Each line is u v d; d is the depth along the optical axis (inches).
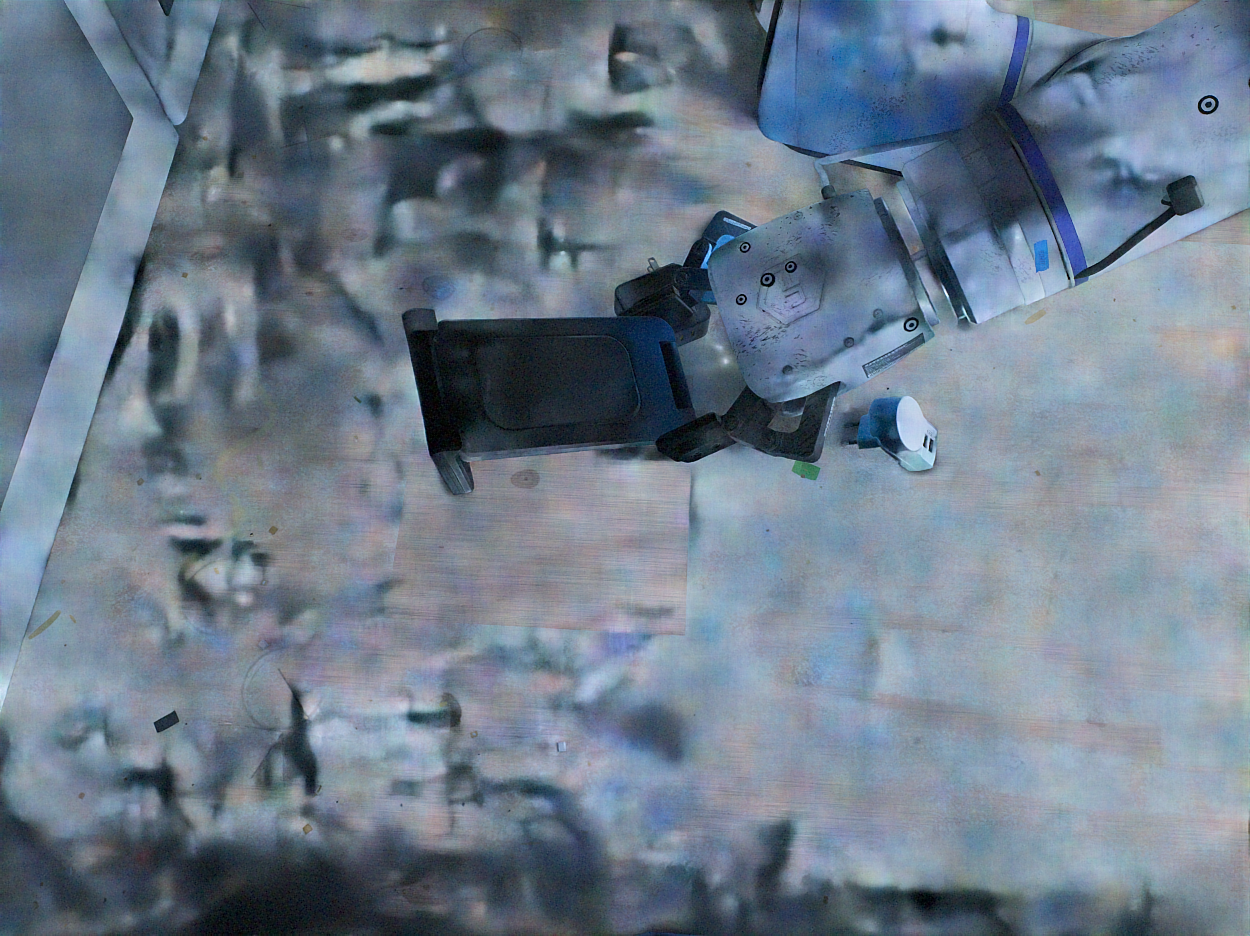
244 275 36.37
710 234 23.45
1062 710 30.33
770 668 30.70
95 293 33.65
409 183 38.24
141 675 30.29
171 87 38.12
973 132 19.59
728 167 38.85
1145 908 28.06
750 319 21.40
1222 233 37.94
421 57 40.96
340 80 40.35
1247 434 34.37
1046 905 28.05
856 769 29.50
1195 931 27.84
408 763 29.35
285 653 30.64
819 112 23.34
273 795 28.92
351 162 38.63
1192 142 17.69
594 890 28.01
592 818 28.80
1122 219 18.50
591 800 29.01
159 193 37.65
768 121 24.06
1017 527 32.79
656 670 30.61
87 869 28.01
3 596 29.60
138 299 35.86
